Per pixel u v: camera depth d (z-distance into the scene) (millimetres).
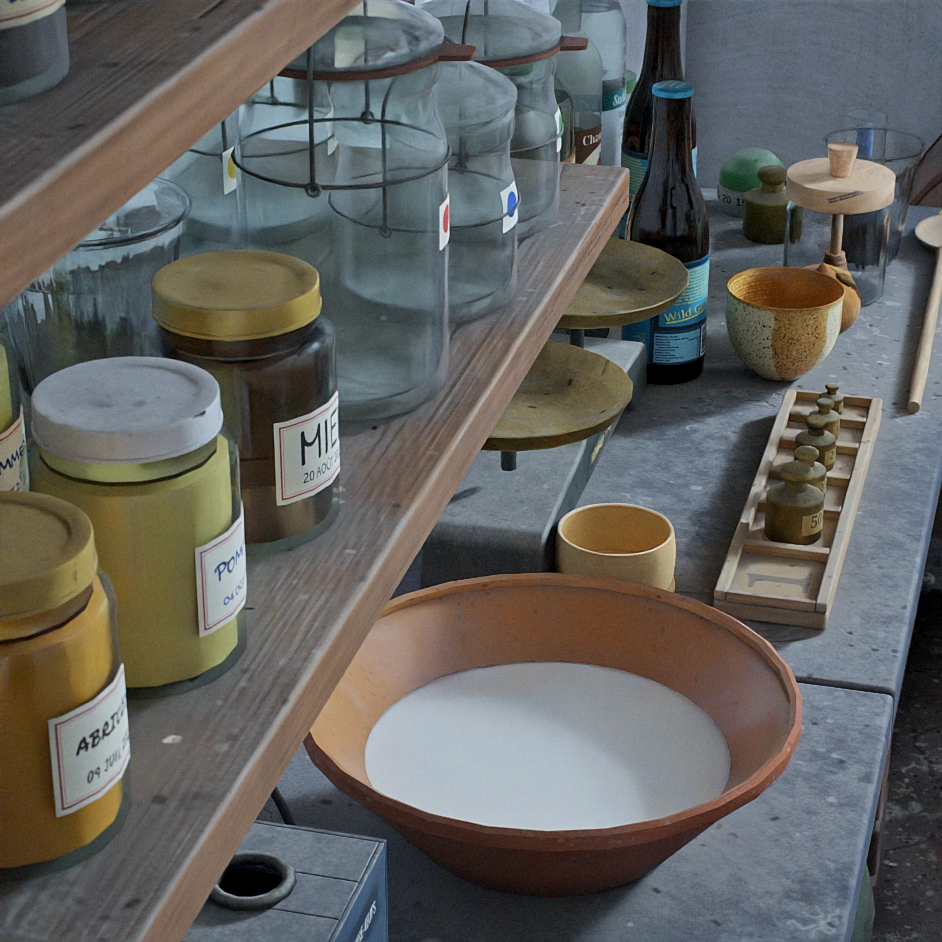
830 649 1651
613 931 1363
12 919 794
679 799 1396
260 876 1256
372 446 1125
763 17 3266
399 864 1422
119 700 820
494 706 1489
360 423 1148
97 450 878
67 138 676
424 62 1088
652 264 1979
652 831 1296
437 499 1106
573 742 1452
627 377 1742
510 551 1698
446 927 1366
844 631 1673
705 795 1400
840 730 1555
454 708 1487
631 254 1993
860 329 2168
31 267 642
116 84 723
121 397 902
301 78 1073
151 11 798
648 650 1523
